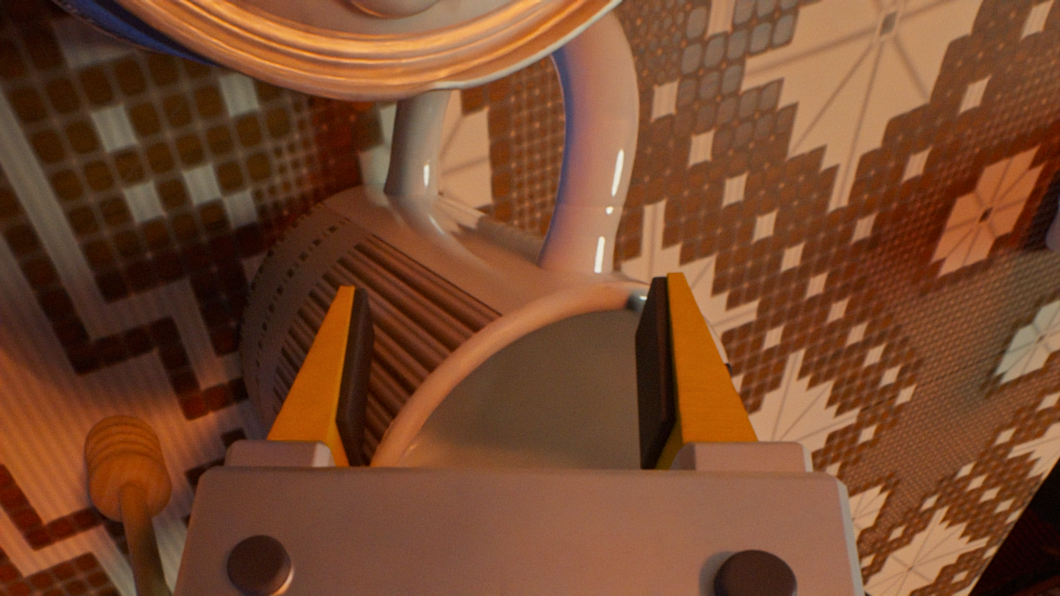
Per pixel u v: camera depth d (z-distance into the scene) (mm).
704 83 186
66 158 147
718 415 89
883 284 255
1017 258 273
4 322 161
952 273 264
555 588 60
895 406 305
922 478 351
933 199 238
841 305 254
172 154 153
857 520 354
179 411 190
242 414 197
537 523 62
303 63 61
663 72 180
